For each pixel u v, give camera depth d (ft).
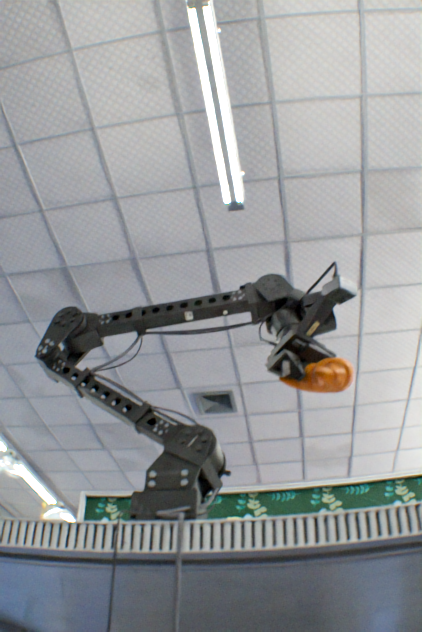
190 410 19.616
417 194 12.751
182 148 11.948
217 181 12.606
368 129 11.490
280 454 22.089
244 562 2.096
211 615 3.358
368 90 10.776
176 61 10.378
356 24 9.659
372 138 11.656
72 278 14.875
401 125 11.359
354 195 12.844
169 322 3.460
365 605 3.236
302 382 2.843
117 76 10.594
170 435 2.796
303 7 9.455
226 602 3.036
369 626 3.912
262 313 3.417
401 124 11.340
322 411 19.698
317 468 23.071
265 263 14.504
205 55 8.295
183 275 14.840
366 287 15.087
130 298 15.482
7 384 18.738
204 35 8.026
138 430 2.935
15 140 11.618
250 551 2.007
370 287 15.085
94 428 20.697
